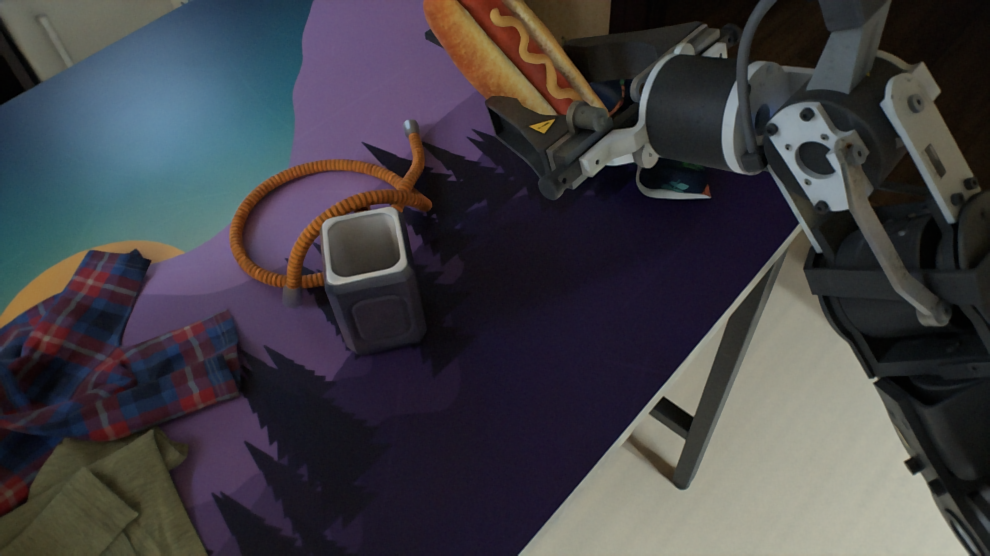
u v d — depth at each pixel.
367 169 0.835
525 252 0.764
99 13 1.187
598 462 0.623
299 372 0.690
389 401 0.667
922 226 0.334
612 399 0.656
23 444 0.652
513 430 0.643
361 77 0.955
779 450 1.425
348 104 0.923
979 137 1.917
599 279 0.738
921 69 0.327
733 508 1.362
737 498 1.373
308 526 0.600
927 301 0.313
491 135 0.875
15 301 0.760
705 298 0.717
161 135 0.907
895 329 0.353
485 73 0.441
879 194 1.813
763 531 1.333
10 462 0.639
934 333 0.365
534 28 0.443
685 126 0.374
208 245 0.793
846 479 1.383
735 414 1.477
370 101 0.925
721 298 0.716
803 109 0.320
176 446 0.646
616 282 0.734
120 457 0.614
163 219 0.820
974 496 0.360
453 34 0.423
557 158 0.384
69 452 0.618
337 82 0.952
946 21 2.229
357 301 0.625
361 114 0.910
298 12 1.055
